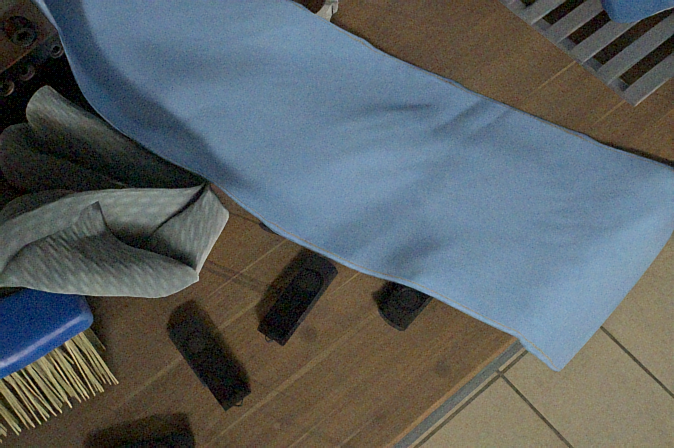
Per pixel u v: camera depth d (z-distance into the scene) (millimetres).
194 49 546
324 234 473
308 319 453
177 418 425
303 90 523
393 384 434
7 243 364
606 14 564
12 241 366
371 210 484
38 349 383
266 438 420
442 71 540
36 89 509
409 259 460
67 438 421
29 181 480
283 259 471
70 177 464
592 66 534
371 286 462
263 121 507
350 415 425
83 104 529
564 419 649
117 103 519
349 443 418
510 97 528
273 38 542
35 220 379
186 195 437
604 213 476
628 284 559
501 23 560
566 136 509
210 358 433
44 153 460
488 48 549
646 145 509
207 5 565
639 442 639
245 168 490
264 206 472
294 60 536
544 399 658
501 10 566
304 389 433
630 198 482
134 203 423
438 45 551
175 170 471
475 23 561
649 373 667
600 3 556
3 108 496
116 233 427
